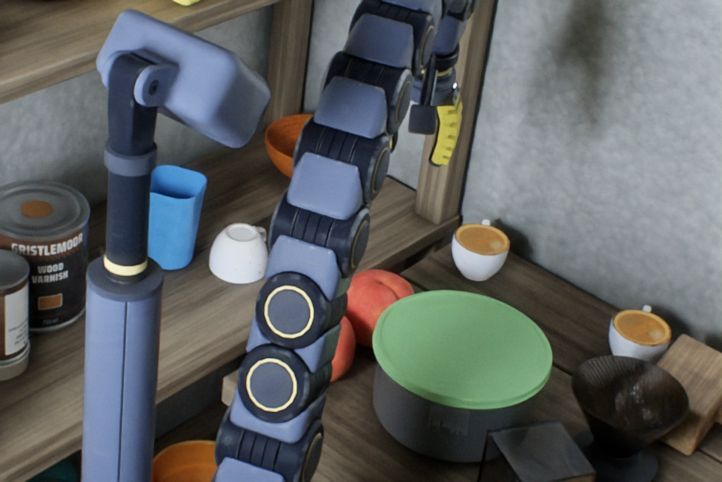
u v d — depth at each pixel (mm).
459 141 1852
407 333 1571
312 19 1989
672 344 1770
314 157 1156
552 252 1866
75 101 1766
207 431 2186
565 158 1804
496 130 1856
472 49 1783
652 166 1729
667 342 1698
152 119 1008
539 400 1657
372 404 1616
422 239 1876
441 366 1532
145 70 977
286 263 1158
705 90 1652
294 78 2001
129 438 1119
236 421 1184
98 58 1027
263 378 1166
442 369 1529
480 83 1847
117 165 1009
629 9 1678
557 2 1736
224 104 998
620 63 1710
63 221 1600
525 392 1514
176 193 1758
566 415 1641
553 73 1773
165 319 1677
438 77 1451
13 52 1273
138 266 1056
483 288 1817
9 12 1331
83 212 1620
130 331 1067
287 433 1174
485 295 1806
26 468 1467
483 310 1620
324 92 1173
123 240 1041
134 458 1132
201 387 2220
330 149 1156
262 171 1955
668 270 1764
